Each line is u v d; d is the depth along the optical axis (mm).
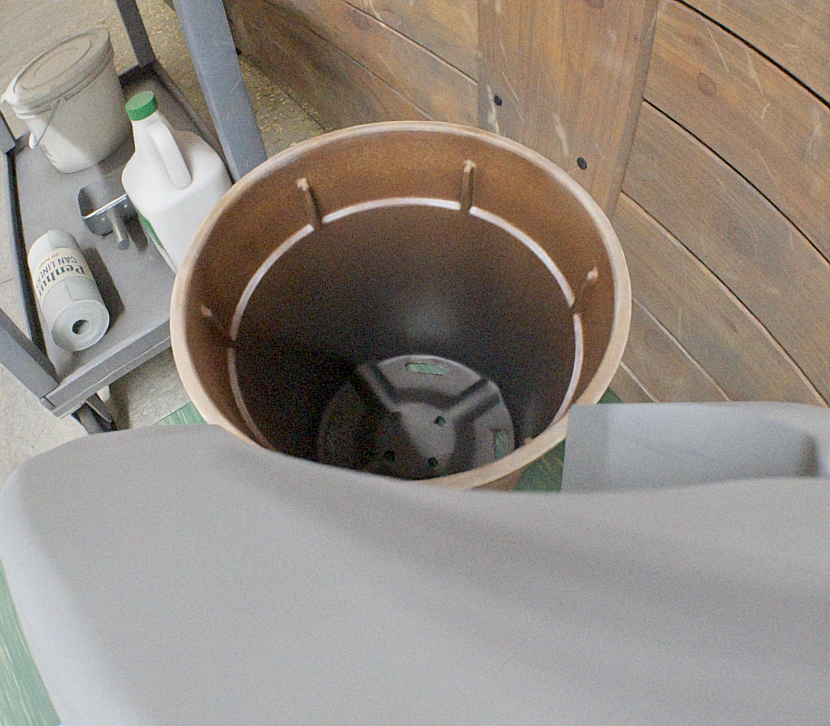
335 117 1288
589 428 102
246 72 1527
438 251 290
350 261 291
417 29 787
